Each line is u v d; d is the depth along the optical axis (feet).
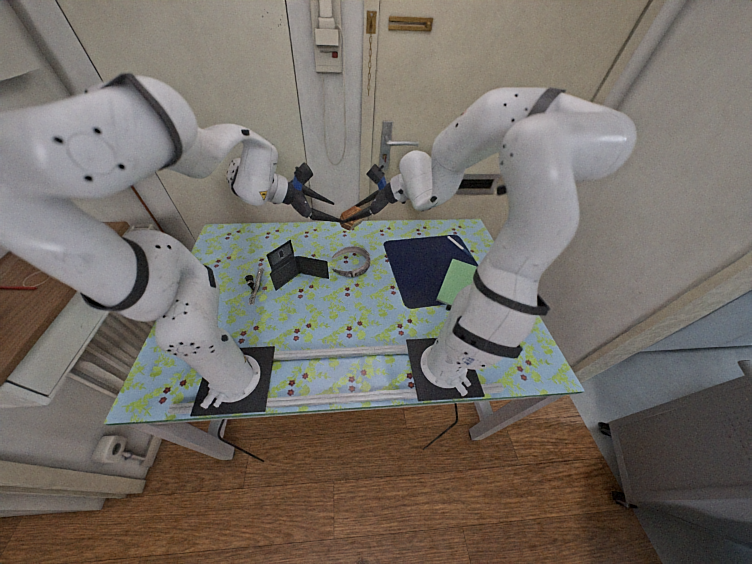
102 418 3.202
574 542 3.517
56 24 2.520
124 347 3.166
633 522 3.665
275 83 2.997
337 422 4.391
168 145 1.063
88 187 0.859
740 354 5.444
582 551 3.462
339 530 3.530
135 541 3.397
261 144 1.784
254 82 2.976
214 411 2.110
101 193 0.902
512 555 3.421
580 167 1.036
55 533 3.417
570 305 4.254
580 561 3.400
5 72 2.181
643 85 3.116
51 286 2.103
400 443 4.220
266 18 2.596
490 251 1.378
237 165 2.014
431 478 3.933
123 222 2.659
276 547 3.405
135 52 2.714
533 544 3.494
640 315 3.240
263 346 2.585
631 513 3.729
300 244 3.579
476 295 1.289
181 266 1.517
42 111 0.760
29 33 2.551
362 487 3.839
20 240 0.921
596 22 2.781
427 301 2.997
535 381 2.438
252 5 2.522
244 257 3.384
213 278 1.772
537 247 1.139
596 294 3.805
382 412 4.514
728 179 2.453
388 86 3.093
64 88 2.876
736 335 4.716
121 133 0.907
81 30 2.564
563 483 3.937
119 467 3.413
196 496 3.713
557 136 0.934
